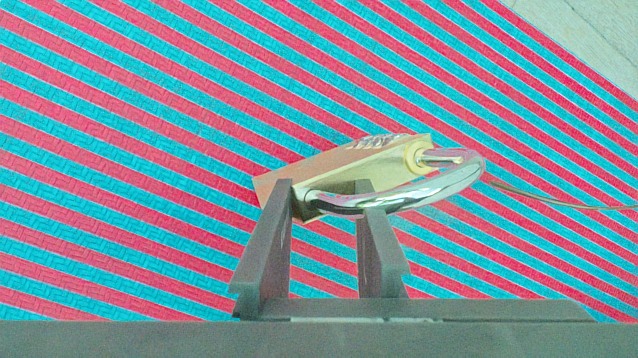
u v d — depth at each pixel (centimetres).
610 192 25.3
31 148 16.2
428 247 21.7
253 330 6.4
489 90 22.4
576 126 24.3
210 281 18.5
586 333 6.4
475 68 22.1
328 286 20.1
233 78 18.4
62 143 16.5
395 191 11.6
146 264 17.7
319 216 14.7
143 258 17.6
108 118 17.0
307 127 19.5
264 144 18.9
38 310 16.5
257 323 6.6
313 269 19.9
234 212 18.7
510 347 6.0
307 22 19.3
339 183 14.9
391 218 21.0
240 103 18.5
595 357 5.8
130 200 17.4
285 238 12.6
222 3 18.1
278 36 18.9
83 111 16.7
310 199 14.1
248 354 5.9
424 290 21.7
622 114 25.3
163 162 17.7
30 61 16.1
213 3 18.0
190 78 17.9
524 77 23.0
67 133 16.6
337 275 20.3
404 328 6.5
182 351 6.0
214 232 18.4
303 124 19.4
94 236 17.0
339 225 20.2
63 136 16.5
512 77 22.8
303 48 19.3
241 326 6.6
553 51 23.6
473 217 22.4
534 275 23.8
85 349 6.0
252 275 7.7
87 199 16.9
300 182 14.6
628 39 25.5
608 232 25.4
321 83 19.6
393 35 20.6
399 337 6.3
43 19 16.2
